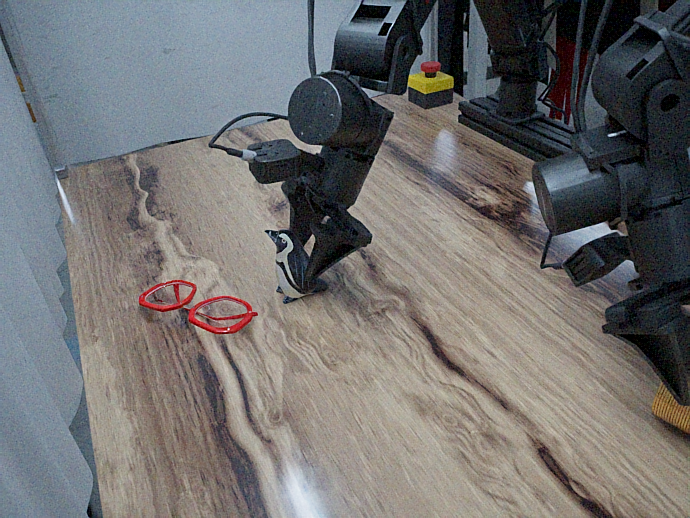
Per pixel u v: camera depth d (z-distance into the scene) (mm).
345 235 598
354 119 543
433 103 1176
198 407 553
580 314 624
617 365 558
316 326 640
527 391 540
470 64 2098
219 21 1059
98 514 1447
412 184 906
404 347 602
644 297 446
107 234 844
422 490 462
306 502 461
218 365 599
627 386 536
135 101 1070
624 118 406
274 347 616
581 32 443
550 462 475
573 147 468
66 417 540
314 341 619
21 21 934
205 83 1097
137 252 796
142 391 576
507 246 743
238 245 792
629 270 683
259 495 469
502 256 725
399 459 488
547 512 439
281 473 485
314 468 487
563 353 577
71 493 391
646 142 414
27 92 952
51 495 366
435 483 467
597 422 504
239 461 498
